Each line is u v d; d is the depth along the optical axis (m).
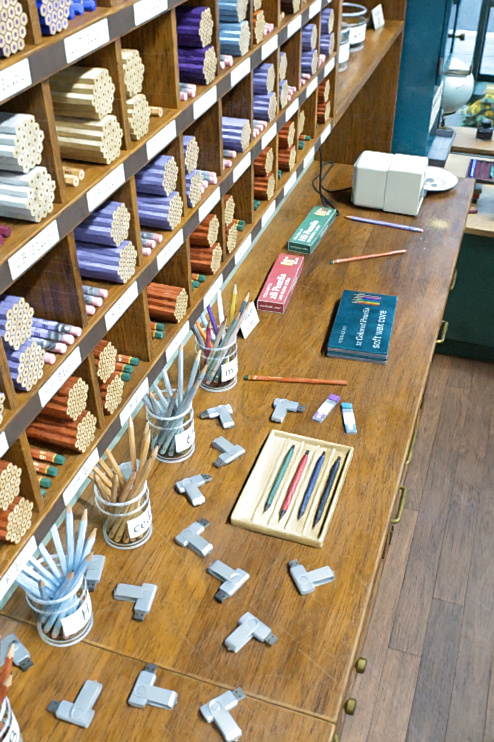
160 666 0.876
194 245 0.838
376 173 1.729
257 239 1.679
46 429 0.613
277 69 0.918
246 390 1.268
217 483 1.101
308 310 1.457
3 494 0.524
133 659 0.882
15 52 0.436
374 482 1.100
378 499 1.074
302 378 1.281
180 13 0.683
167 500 1.076
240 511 1.052
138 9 0.554
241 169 0.850
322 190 1.882
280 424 1.201
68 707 0.825
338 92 1.343
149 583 0.965
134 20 0.551
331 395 1.247
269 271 1.574
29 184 0.476
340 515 1.052
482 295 2.613
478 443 2.458
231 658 0.881
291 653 0.885
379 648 1.880
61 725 0.818
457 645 1.883
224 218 0.841
